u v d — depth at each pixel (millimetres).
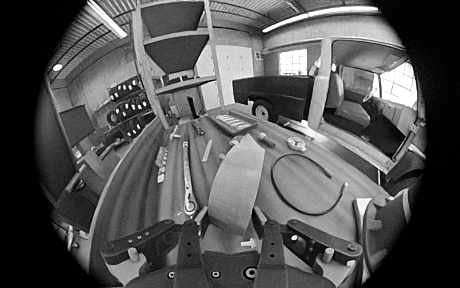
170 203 173
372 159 330
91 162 195
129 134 2451
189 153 333
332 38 326
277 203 154
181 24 487
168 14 294
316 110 865
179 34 364
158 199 179
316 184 160
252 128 420
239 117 546
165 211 154
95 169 212
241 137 329
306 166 210
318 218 100
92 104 1392
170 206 166
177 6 245
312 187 158
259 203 162
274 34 2901
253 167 89
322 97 736
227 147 336
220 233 121
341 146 1177
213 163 277
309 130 1666
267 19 2161
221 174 90
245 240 107
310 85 907
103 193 65
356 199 75
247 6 1553
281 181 194
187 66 1259
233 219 70
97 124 1827
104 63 1094
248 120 482
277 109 1459
